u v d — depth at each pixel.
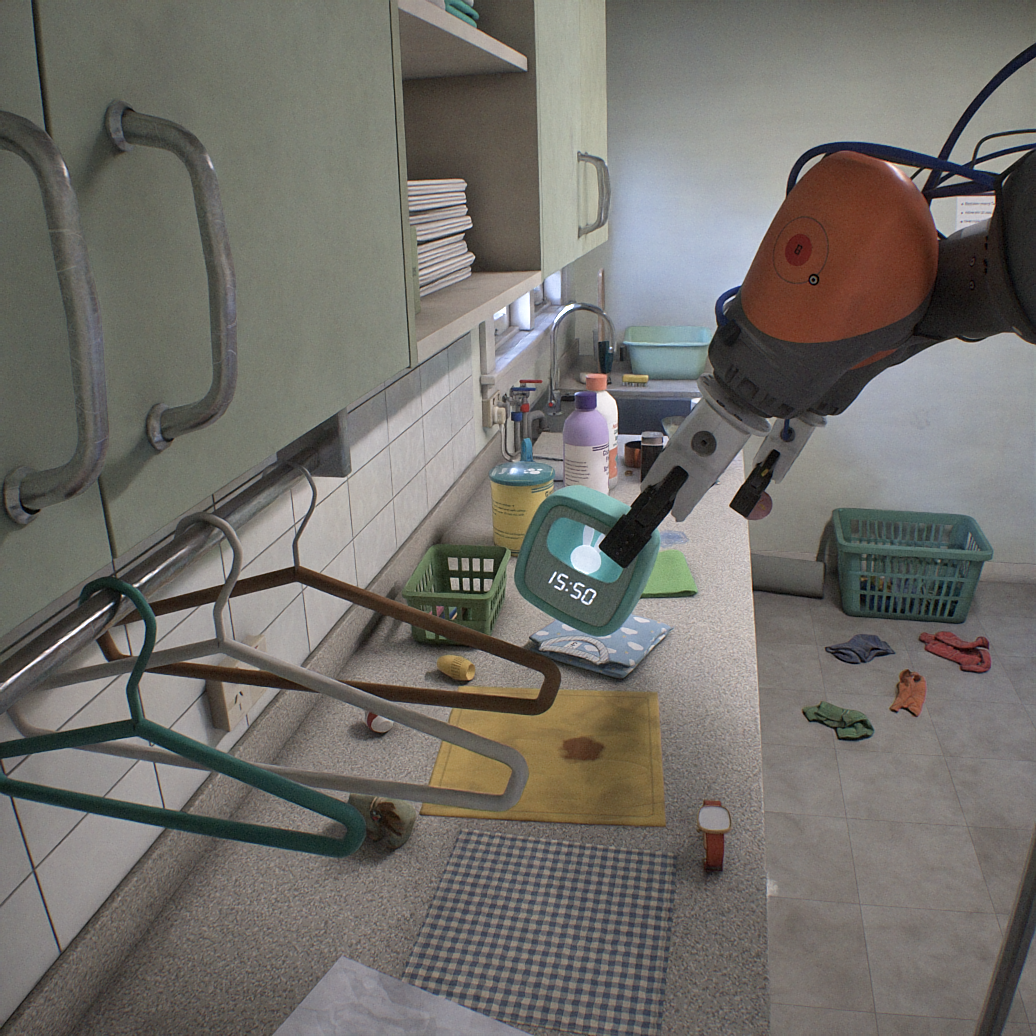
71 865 0.822
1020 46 3.055
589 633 0.851
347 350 0.610
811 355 0.677
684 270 3.625
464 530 1.998
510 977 0.864
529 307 2.861
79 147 0.336
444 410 1.979
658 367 3.315
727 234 3.540
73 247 0.277
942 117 3.207
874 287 0.633
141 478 0.391
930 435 3.605
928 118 3.221
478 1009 0.829
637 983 0.850
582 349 3.830
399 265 0.702
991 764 2.573
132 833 0.920
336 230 0.581
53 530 0.336
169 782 0.989
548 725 1.274
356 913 0.953
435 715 1.317
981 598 3.590
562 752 1.213
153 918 0.940
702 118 3.416
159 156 0.388
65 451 0.341
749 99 3.353
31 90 0.307
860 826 2.368
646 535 0.786
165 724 0.979
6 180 0.299
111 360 0.366
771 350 0.686
